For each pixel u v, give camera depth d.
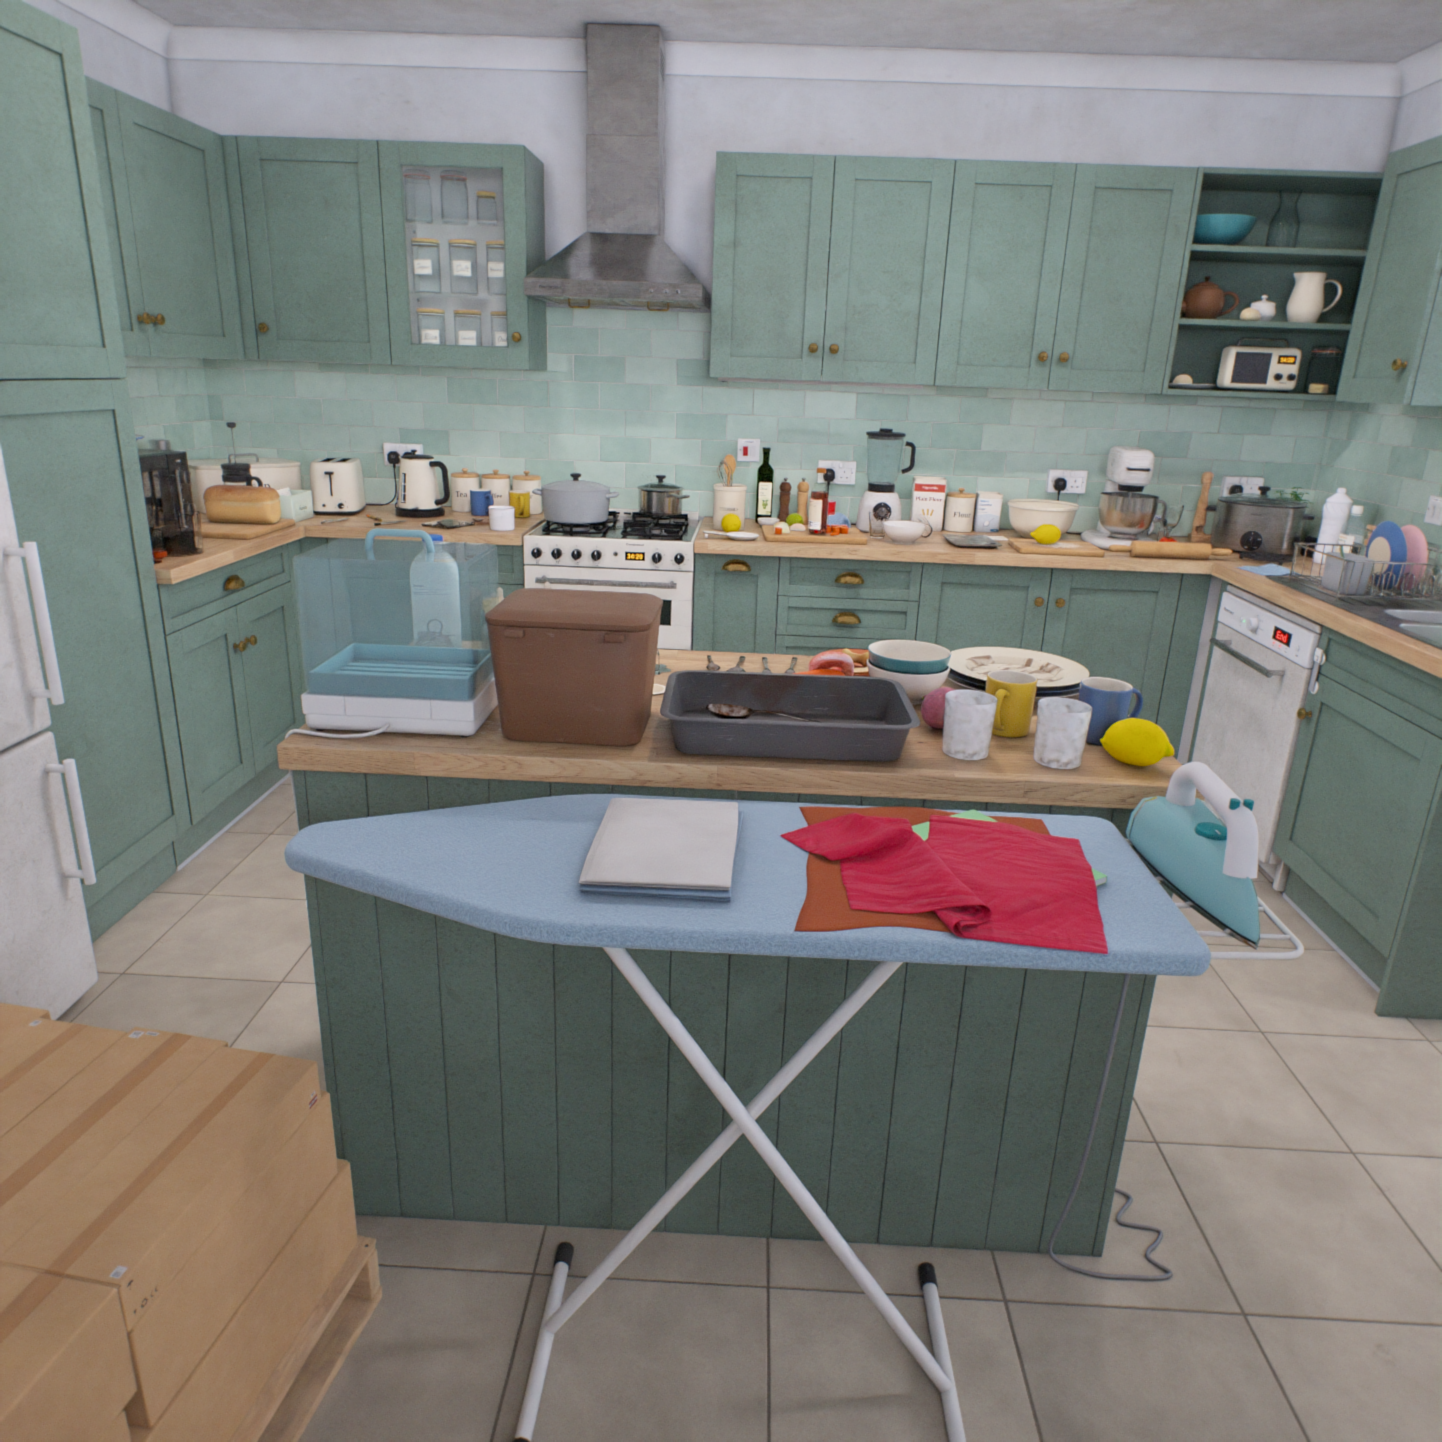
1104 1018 1.648
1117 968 1.122
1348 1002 2.584
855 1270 1.461
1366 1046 2.413
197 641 2.950
